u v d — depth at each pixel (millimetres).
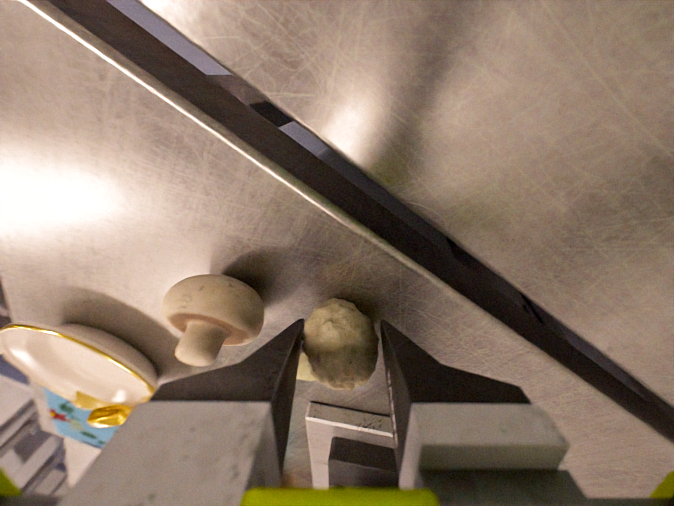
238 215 117
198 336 117
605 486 206
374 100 94
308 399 205
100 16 99
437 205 112
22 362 210
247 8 85
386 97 93
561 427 170
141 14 843
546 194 103
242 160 102
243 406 73
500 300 152
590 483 207
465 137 96
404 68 88
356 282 128
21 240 152
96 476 57
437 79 88
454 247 875
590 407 154
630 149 90
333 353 112
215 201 115
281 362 95
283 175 104
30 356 207
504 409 73
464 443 65
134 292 163
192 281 118
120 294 166
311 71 92
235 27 89
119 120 101
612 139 89
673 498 68
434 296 125
